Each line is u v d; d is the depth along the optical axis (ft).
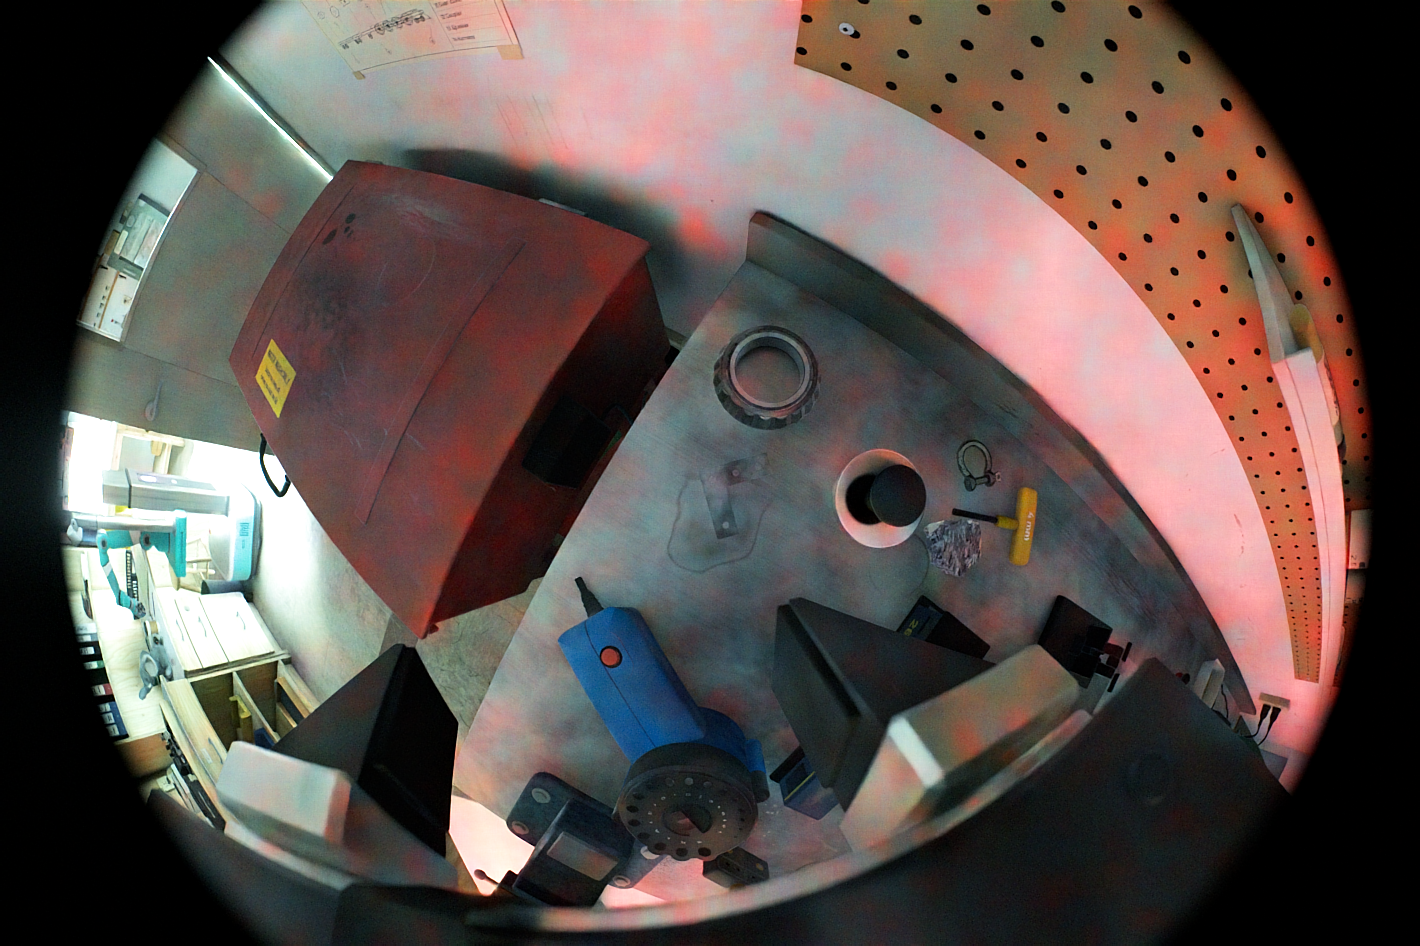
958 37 0.296
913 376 1.338
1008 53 0.269
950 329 1.115
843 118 0.670
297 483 1.217
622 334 1.552
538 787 1.182
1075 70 0.213
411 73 0.814
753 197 1.118
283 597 4.177
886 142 0.675
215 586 3.406
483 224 1.292
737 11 0.469
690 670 1.267
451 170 1.692
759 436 1.325
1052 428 1.106
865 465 1.270
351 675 4.088
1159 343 0.562
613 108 0.925
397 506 1.205
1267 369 0.253
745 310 1.359
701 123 0.883
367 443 1.225
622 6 0.508
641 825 0.817
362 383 1.246
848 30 0.386
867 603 1.279
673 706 1.029
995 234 0.724
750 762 1.009
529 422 1.280
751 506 1.308
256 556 4.088
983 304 0.967
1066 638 1.205
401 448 1.221
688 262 1.737
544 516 1.825
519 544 1.705
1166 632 1.224
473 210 1.301
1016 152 0.443
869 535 1.252
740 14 0.475
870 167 0.775
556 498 1.853
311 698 3.923
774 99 0.702
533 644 1.276
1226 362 0.359
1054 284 0.715
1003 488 1.304
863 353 1.345
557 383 1.313
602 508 1.311
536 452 1.360
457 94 0.966
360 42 0.539
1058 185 0.438
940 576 1.282
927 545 1.278
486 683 4.107
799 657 0.201
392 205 1.326
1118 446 0.973
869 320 1.303
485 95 0.961
